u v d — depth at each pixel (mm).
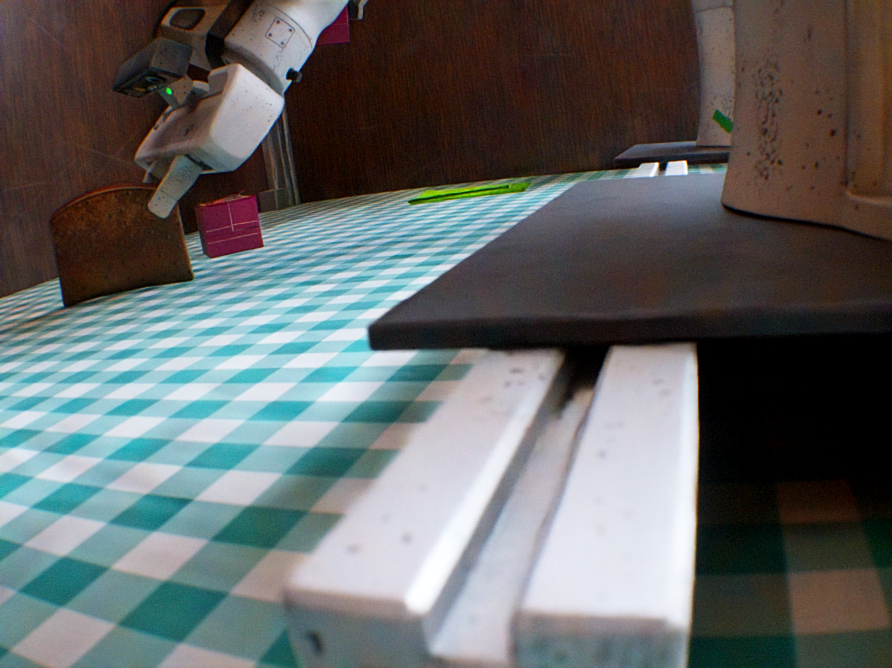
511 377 120
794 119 190
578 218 252
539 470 102
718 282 138
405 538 76
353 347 305
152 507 180
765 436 169
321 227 814
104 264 548
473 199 880
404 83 1172
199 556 153
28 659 116
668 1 988
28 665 114
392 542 75
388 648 66
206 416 245
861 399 178
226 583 141
